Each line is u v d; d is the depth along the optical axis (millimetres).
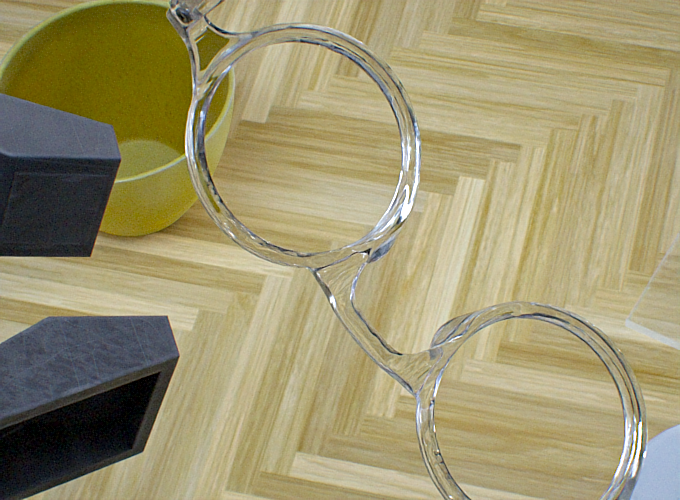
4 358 288
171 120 828
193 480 740
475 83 852
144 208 763
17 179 324
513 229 804
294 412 756
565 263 792
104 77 820
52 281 799
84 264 804
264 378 766
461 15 877
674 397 752
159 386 303
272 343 776
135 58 816
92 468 310
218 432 752
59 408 310
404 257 798
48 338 294
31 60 794
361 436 748
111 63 817
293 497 734
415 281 790
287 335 778
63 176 327
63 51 804
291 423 753
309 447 746
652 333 766
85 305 791
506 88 850
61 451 308
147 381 306
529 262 793
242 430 752
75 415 313
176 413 759
